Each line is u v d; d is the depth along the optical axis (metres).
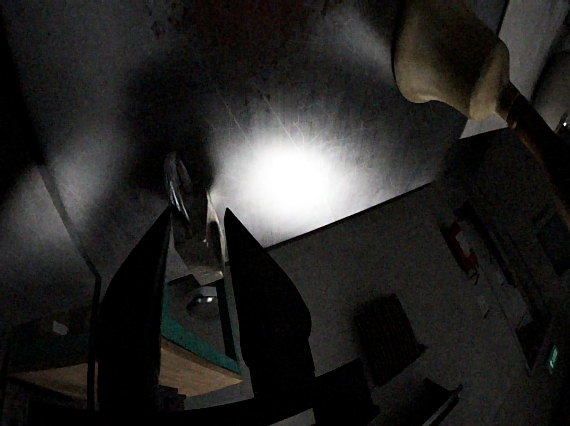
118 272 0.070
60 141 0.073
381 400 1.135
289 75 0.103
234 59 0.089
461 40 0.073
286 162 0.141
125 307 0.062
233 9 0.075
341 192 0.182
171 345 0.261
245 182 0.140
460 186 2.474
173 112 0.094
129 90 0.078
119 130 0.087
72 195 0.094
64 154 0.078
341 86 0.116
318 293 1.560
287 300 0.091
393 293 1.511
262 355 0.091
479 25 0.066
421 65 0.100
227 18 0.077
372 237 1.782
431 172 0.218
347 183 0.177
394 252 1.693
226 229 0.135
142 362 0.059
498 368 1.033
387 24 0.096
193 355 0.323
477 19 0.067
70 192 0.092
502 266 2.934
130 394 0.052
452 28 0.075
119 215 0.118
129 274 0.072
